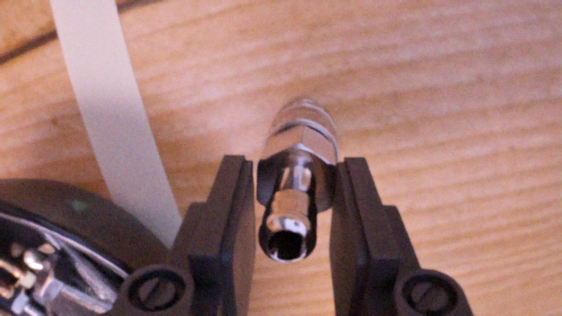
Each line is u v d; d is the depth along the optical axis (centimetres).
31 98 15.1
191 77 14.1
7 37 14.2
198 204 8.6
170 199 16.1
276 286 17.2
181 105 14.6
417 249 15.8
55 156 16.0
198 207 8.5
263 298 17.6
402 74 13.3
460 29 12.5
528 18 11.9
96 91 14.7
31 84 14.9
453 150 14.1
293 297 17.4
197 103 14.5
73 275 12.7
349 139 14.4
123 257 10.0
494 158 14.0
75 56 14.2
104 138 15.4
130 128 15.1
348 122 14.2
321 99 14.0
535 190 14.3
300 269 16.7
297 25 13.1
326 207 9.6
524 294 16.3
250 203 8.9
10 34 14.1
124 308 5.0
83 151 15.8
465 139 13.9
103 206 12.3
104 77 14.4
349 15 12.8
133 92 14.5
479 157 14.1
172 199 16.1
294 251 7.3
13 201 9.3
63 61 14.4
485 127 13.6
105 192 16.4
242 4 13.0
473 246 15.5
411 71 13.2
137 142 15.3
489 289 16.3
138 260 10.7
